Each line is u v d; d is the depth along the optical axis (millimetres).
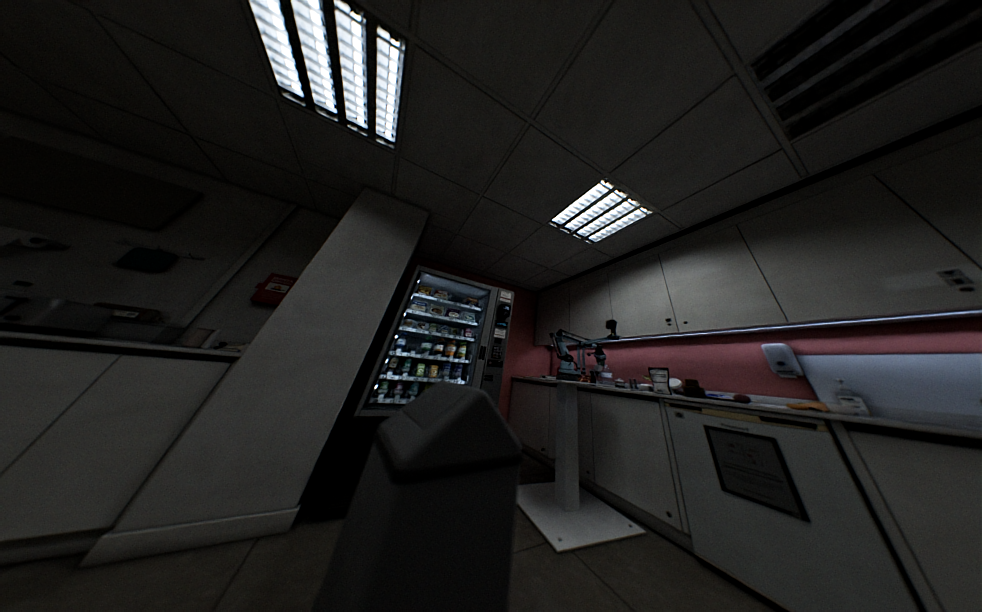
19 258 1181
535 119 1116
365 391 1216
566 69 928
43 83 1177
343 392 1150
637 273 2039
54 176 1320
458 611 453
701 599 785
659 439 1230
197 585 666
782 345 1284
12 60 1093
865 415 944
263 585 685
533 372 2841
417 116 1155
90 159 1417
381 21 847
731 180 1329
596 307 2304
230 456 903
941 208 922
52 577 649
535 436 2013
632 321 1906
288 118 1229
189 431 877
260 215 1782
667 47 837
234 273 1558
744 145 1137
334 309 1266
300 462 989
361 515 535
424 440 525
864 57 838
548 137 1194
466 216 1882
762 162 1210
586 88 978
